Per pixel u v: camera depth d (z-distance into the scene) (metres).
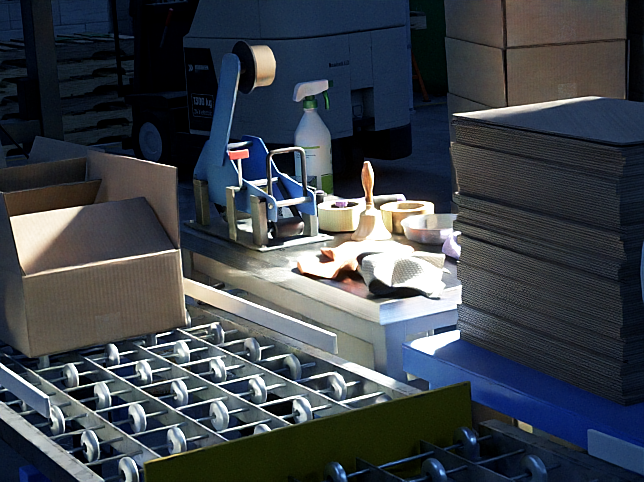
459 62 3.694
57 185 2.840
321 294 2.608
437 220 2.939
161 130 8.793
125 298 2.577
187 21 9.064
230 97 2.943
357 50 8.070
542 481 1.824
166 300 2.619
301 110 7.907
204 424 3.254
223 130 2.996
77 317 2.534
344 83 8.034
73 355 2.591
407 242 2.885
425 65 12.295
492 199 2.284
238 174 2.952
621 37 3.418
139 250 2.593
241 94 8.123
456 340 2.409
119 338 2.581
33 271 2.489
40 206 2.876
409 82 11.172
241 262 2.878
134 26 8.871
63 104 10.204
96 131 10.365
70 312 2.526
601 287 2.048
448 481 1.953
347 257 2.629
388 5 8.191
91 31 11.350
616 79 3.441
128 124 10.492
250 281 2.936
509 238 2.239
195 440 2.084
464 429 1.962
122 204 2.676
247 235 3.002
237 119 8.193
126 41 10.361
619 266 2.006
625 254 2.007
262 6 7.845
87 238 2.584
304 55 7.846
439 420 1.989
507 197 2.246
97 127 10.884
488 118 2.269
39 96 3.914
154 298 2.606
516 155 2.196
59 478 2.060
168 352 5.174
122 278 2.568
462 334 2.407
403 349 2.409
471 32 3.583
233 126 8.232
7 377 2.264
